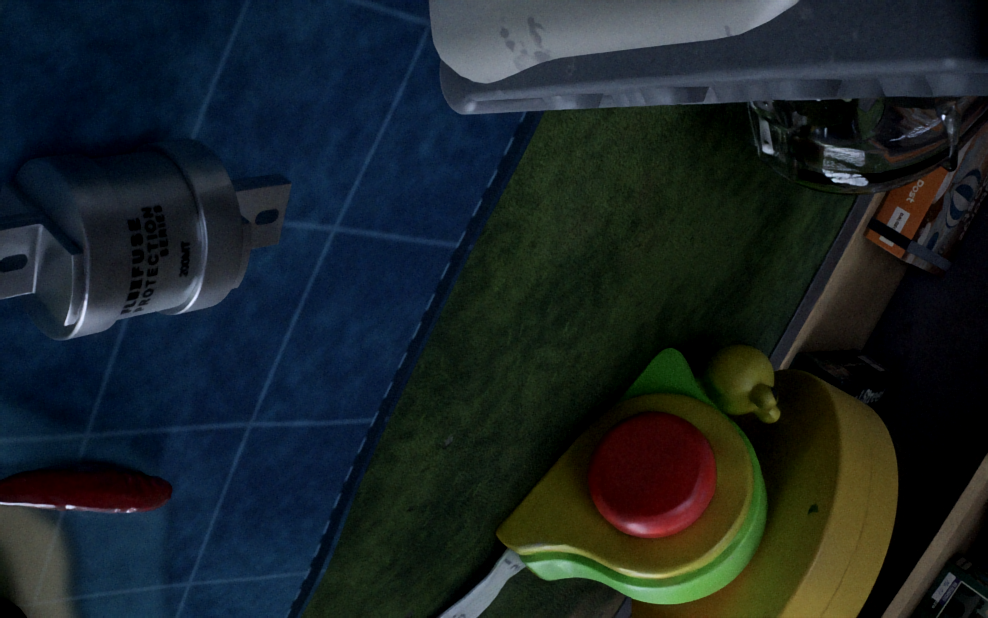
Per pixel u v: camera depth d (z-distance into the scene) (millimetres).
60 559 239
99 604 256
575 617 488
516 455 369
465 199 273
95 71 185
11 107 176
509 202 295
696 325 416
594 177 317
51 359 210
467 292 302
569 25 51
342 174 241
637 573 365
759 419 400
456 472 347
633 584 369
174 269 183
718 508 366
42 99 180
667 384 397
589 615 499
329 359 269
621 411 391
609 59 50
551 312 338
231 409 256
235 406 256
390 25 227
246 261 194
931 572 1645
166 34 192
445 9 60
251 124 217
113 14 182
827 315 1795
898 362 1999
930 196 1666
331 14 216
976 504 1621
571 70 53
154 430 241
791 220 430
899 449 1989
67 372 215
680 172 349
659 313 389
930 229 1726
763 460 413
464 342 313
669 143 336
